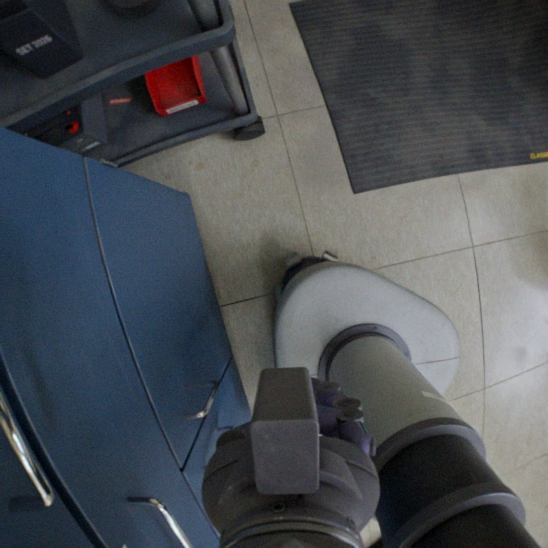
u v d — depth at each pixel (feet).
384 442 1.066
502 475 3.411
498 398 3.164
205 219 2.804
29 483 0.519
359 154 2.673
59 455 0.641
